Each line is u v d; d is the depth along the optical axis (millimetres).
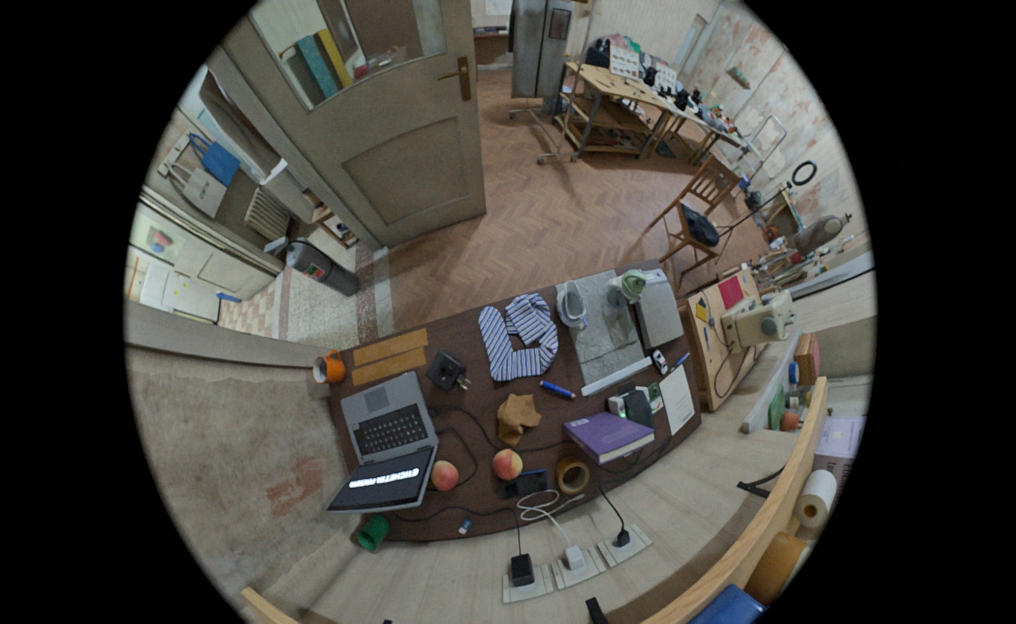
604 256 1475
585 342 592
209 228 518
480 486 503
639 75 1855
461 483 500
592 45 1874
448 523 470
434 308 1380
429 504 484
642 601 127
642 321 578
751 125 1191
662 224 1576
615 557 254
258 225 1030
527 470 514
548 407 555
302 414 431
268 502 194
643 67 1765
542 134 1810
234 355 234
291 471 308
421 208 1253
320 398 535
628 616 112
